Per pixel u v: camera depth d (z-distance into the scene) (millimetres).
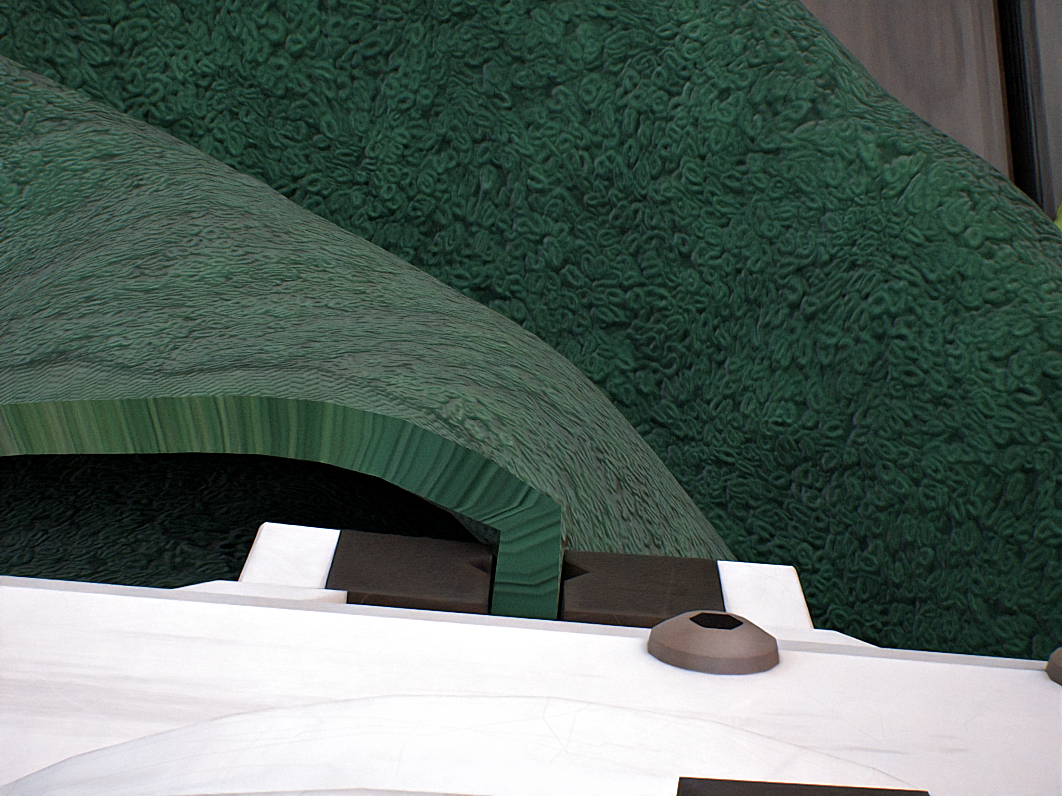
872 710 128
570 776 77
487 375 212
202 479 246
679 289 281
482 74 291
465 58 291
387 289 240
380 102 296
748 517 276
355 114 297
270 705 122
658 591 178
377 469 192
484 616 140
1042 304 263
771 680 131
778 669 133
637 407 283
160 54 304
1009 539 260
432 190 294
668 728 81
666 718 82
